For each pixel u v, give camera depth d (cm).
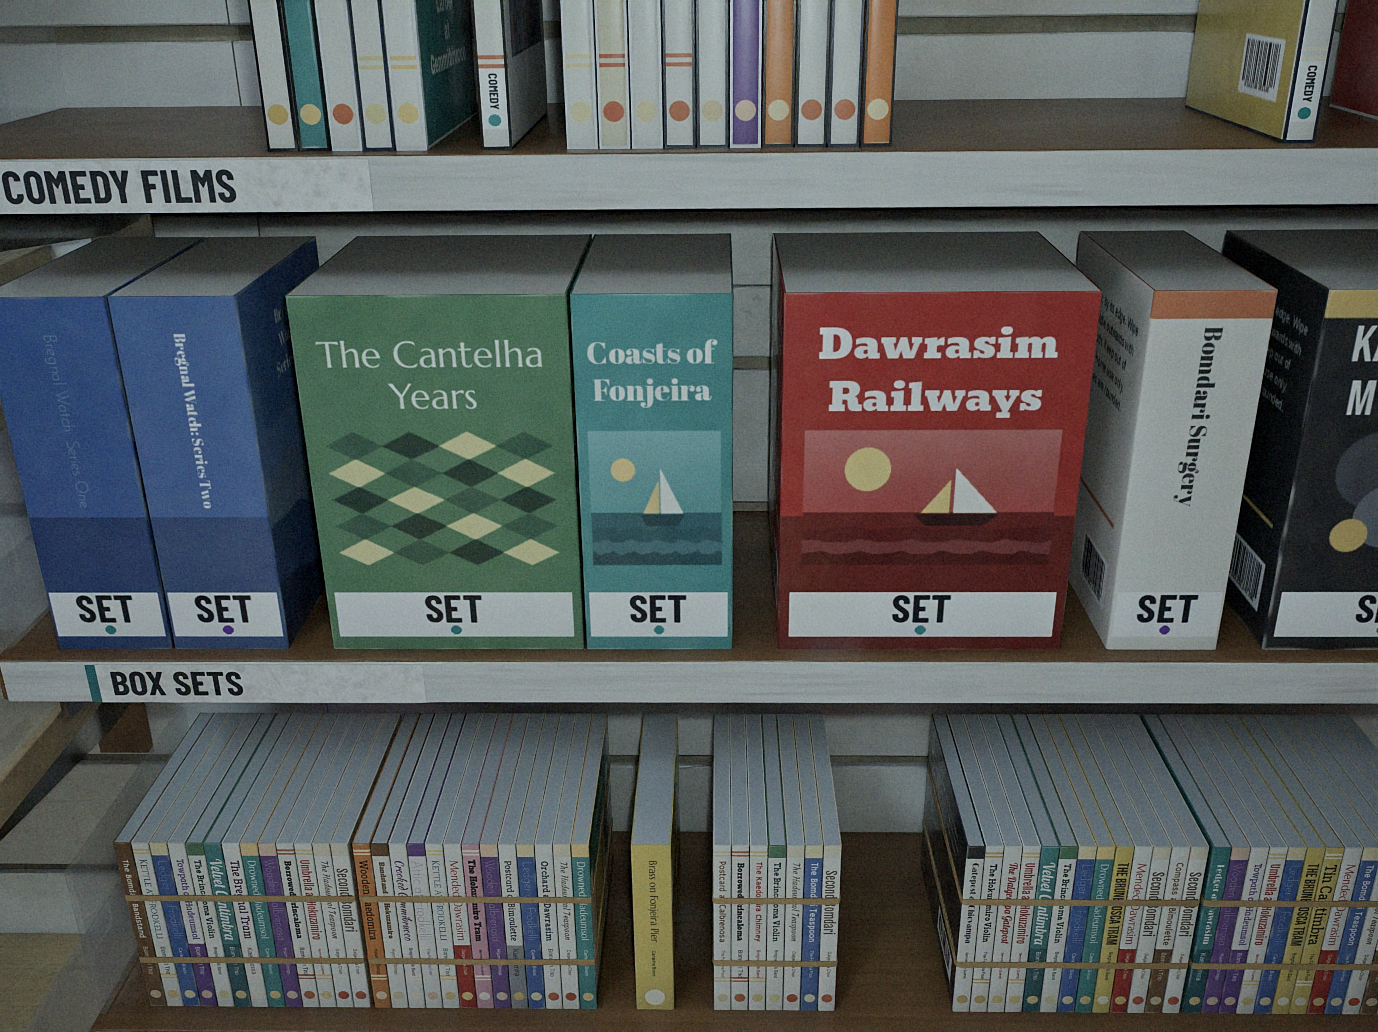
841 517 66.7
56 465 66.4
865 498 66.3
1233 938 78.2
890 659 68.8
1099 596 70.7
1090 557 72.4
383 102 59.0
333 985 81.1
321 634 71.9
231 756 85.0
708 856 94.8
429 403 64.7
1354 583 67.6
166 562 68.5
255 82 76.8
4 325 63.5
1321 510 66.0
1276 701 68.9
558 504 66.7
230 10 75.2
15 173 59.1
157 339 63.6
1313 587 67.8
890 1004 81.4
